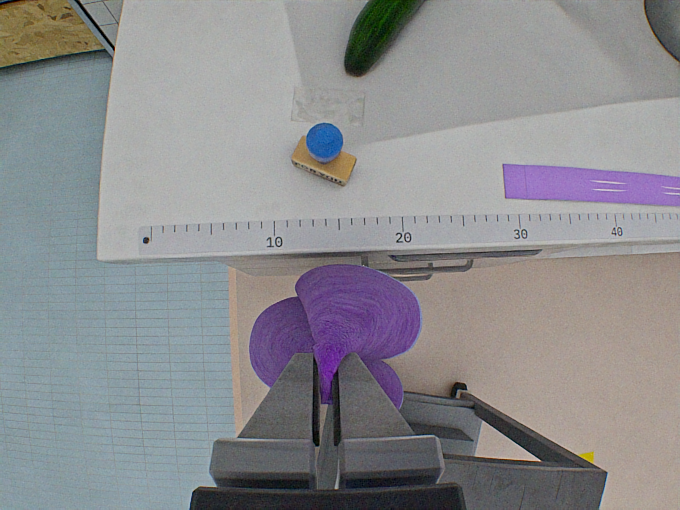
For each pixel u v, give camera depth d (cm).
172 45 35.0
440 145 35.2
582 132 36.2
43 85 123.2
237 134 34.3
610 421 121.0
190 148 34.0
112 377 114.7
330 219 33.9
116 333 116.2
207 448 114.1
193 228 33.2
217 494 9.1
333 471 94.5
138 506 110.6
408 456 10.7
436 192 34.7
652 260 127.9
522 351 122.0
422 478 10.5
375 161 34.7
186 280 119.1
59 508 108.5
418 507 9.0
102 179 33.3
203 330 117.8
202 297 118.9
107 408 113.5
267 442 10.9
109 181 33.3
